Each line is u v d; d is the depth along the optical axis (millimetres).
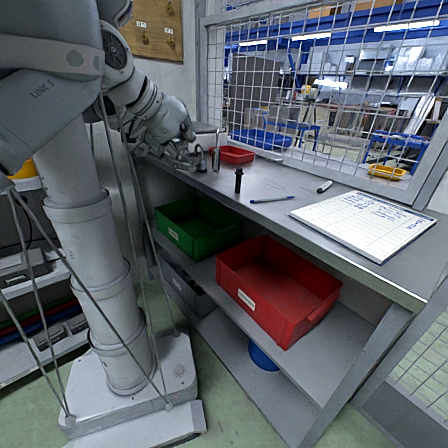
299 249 1024
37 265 824
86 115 506
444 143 546
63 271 882
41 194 1014
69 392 805
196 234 1286
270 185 705
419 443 826
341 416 1000
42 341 1008
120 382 767
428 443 800
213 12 1015
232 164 877
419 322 703
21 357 988
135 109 351
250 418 972
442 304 643
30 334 1079
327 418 609
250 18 895
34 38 214
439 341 1353
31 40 214
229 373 1121
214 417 967
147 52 1031
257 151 992
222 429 934
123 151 1160
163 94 372
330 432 950
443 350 1304
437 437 769
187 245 1081
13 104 222
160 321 1342
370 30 8015
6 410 940
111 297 582
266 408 906
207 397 1028
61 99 254
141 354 757
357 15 7408
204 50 1052
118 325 640
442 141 547
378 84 9170
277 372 1025
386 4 7089
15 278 796
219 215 1316
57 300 1209
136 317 699
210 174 757
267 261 1121
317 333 803
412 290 348
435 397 1091
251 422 960
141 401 799
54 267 897
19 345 1032
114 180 1193
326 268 947
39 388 1014
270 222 519
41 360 983
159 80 1126
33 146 238
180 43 1103
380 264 396
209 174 756
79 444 771
